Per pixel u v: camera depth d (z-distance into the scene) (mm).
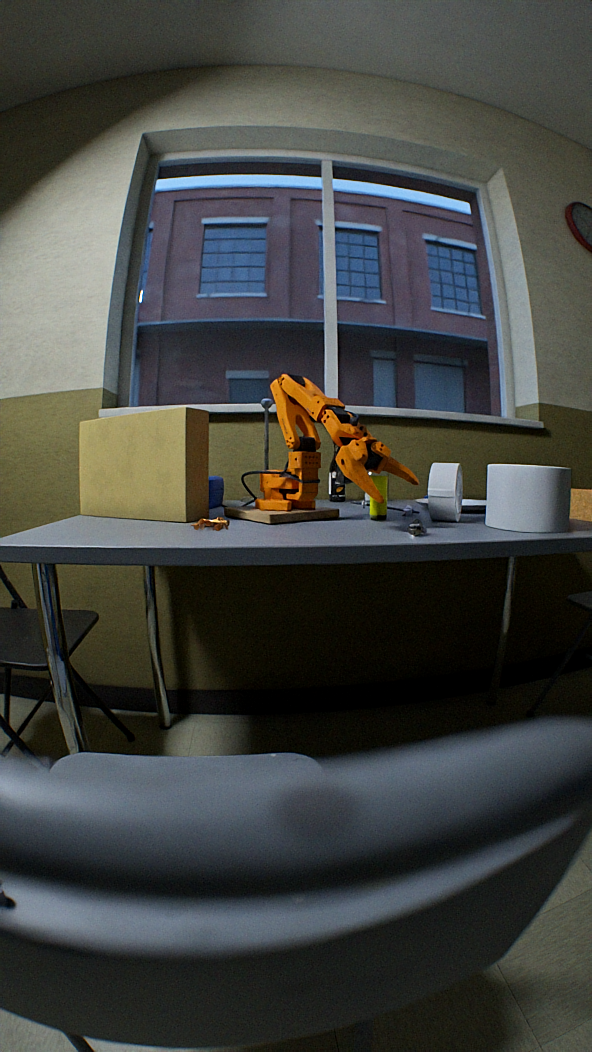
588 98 854
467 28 692
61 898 223
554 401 1336
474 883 65
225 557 500
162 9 629
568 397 1341
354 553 515
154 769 455
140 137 1069
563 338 1314
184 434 688
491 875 66
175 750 1110
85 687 1083
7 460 1177
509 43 707
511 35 654
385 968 64
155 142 1141
